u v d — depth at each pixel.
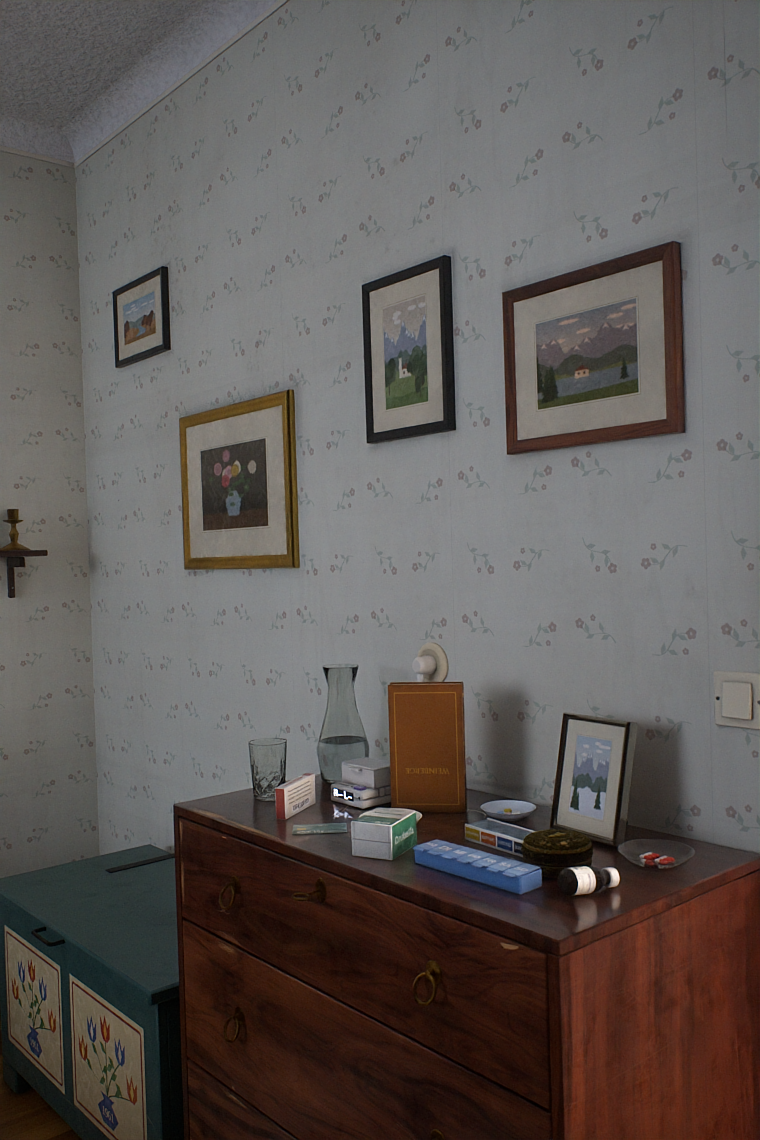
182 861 1.747
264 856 1.543
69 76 2.653
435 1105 1.258
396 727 1.658
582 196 1.596
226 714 2.497
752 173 1.373
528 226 1.685
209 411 2.472
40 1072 2.254
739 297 1.394
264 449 2.300
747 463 1.394
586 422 1.589
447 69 1.820
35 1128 2.240
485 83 1.749
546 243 1.656
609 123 1.551
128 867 2.507
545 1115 1.116
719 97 1.407
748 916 1.346
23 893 2.338
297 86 2.175
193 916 1.723
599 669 1.603
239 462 2.384
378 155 1.976
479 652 1.809
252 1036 1.588
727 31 1.394
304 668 2.231
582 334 1.589
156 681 2.780
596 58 1.566
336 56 2.067
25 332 2.973
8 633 2.934
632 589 1.549
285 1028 1.514
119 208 2.853
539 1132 1.124
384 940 1.324
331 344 2.114
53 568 3.023
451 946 1.225
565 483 1.643
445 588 1.871
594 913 1.172
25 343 2.972
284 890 1.503
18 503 2.956
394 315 1.935
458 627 1.848
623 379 1.532
